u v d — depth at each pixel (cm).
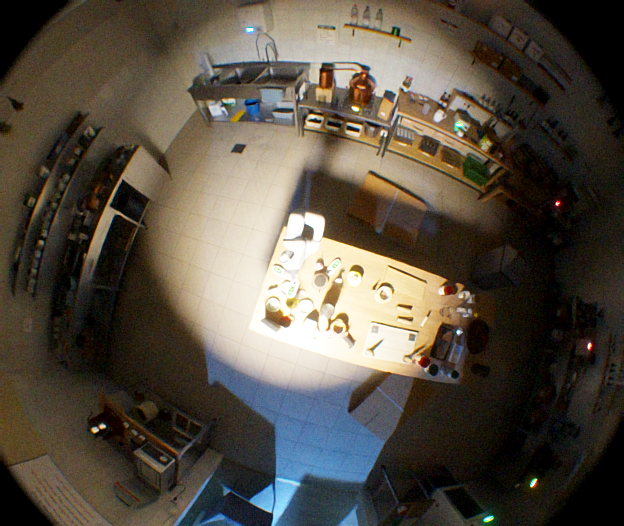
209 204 258.7
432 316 136.2
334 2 92.8
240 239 246.4
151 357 224.6
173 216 259.7
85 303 168.7
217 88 197.2
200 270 242.3
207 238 249.5
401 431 191.7
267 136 275.7
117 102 150.1
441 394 196.9
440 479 146.0
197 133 289.6
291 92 195.8
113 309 240.2
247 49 175.7
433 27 83.2
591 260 110.2
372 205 234.6
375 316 139.2
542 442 83.0
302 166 261.1
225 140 280.3
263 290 146.8
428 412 193.7
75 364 183.4
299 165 261.7
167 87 214.6
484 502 86.7
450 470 165.9
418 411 195.4
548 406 126.5
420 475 171.6
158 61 164.1
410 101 174.8
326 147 265.7
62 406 99.8
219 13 111.7
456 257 227.5
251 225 248.9
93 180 165.7
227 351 222.8
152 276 245.1
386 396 194.0
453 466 167.1
